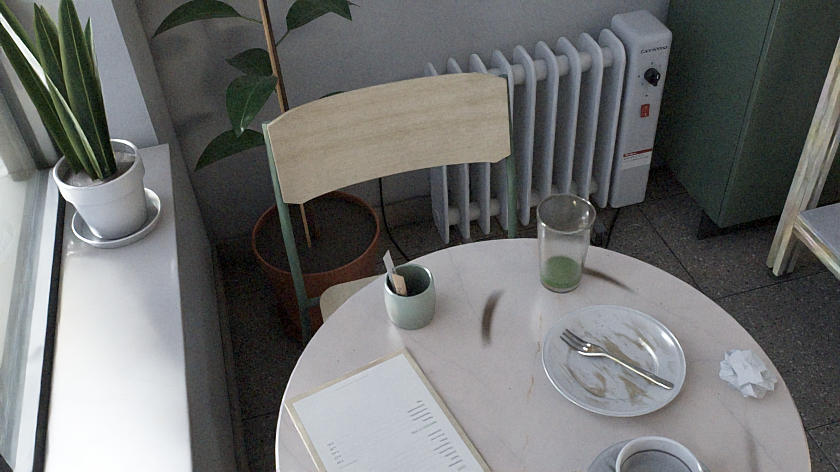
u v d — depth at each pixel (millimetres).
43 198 1419
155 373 1146
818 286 2048
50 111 1254
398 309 1009
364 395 958
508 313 1049
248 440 1796
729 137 1944
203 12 1487
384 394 958
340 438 916
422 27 1933
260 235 1921
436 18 1928
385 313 1060
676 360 958
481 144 1415
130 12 1590
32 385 1110
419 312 1010
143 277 1293
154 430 1074
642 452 834
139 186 1330
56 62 1144
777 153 1954
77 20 1122
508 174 1457
